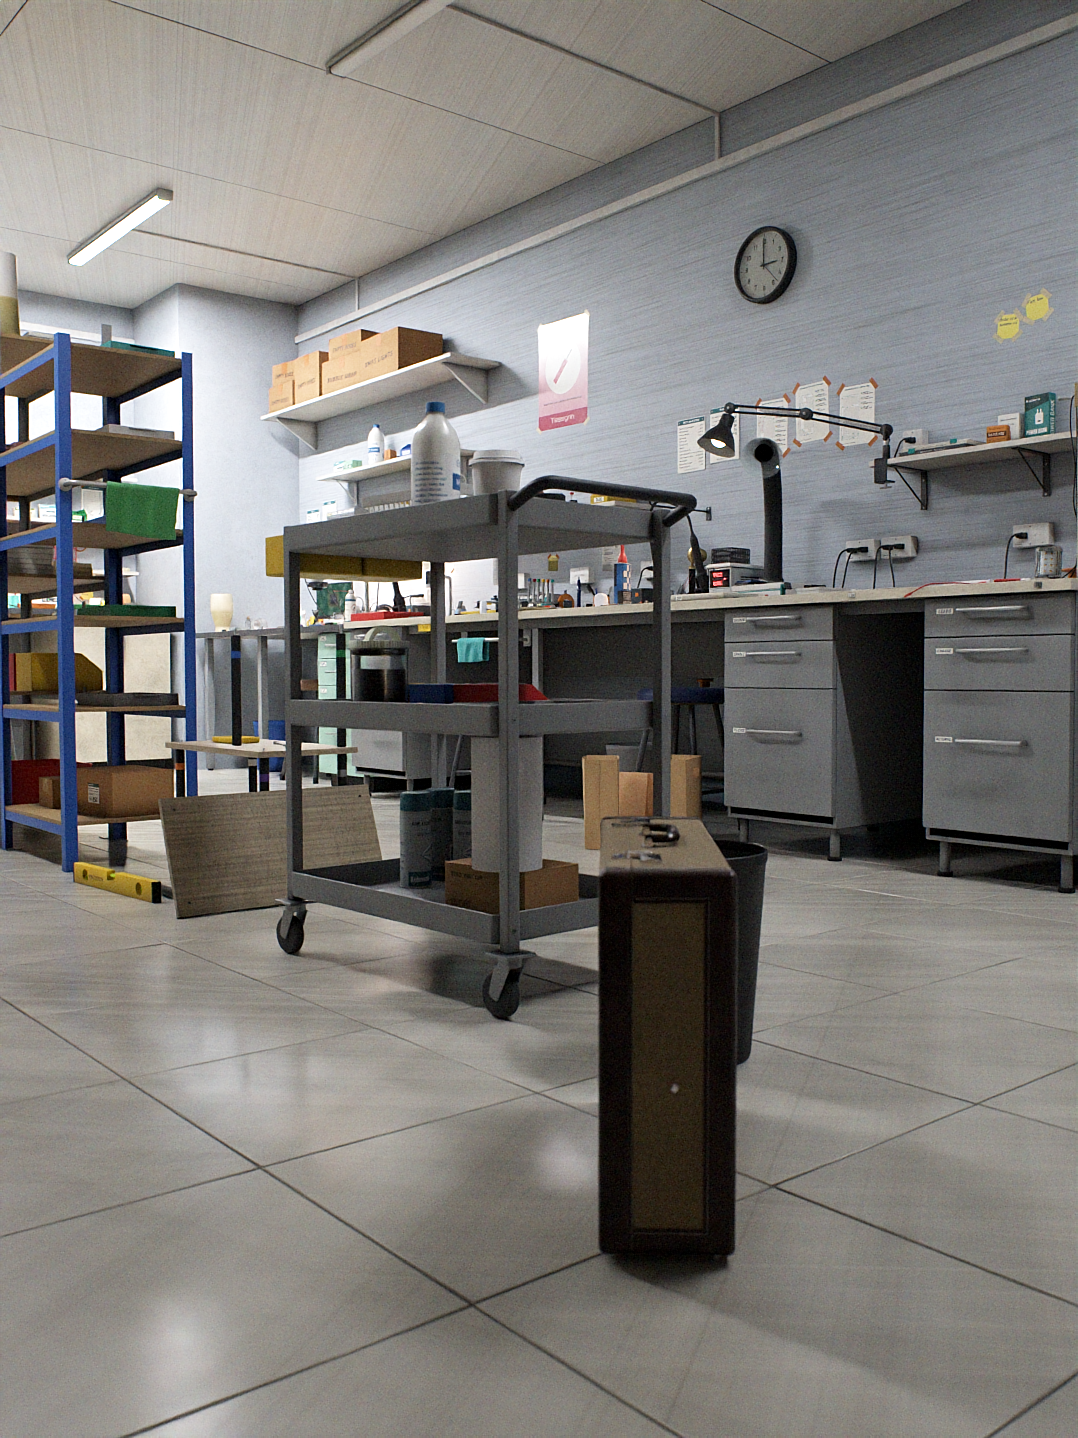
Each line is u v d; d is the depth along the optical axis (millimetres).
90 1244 1229
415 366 6097
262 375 7437
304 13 4170
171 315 7165
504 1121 1573
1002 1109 1601
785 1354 1028
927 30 4218
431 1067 1789
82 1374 997
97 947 2572
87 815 3713
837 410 4560
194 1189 1364
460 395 6327
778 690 3791
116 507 3524
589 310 5570
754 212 4828
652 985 1175
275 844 3067
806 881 3359
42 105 4827
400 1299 1124
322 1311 1102
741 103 4875
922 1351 1030
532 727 2065
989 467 4101
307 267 6823
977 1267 1179
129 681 7026
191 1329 1069
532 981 2290
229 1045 1896
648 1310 1102
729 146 4914
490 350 6128
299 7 4131
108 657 4240
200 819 2970
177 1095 1669
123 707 3630
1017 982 2255
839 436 4556
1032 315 3966
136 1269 1178
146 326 7443
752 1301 1116
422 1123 1568
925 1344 1040
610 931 1174
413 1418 941
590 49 4431
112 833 4266
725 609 3948
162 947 2576
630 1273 1171
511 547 1993
